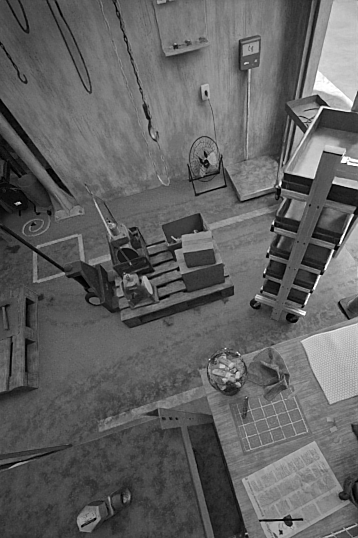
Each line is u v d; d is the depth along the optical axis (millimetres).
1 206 2588
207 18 1599
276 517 652
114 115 1895
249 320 1848
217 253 1630
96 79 1689
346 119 962
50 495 396
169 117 2019
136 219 2366
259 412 759
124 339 1858
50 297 2066
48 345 1884
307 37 1683
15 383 1623
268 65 1919
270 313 1859
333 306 1845
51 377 1778
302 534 634
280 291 1435
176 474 395
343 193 809
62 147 1973
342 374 786
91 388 1723
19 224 2456
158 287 1923
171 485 390
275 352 808
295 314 1665
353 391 761
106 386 1721
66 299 2046
